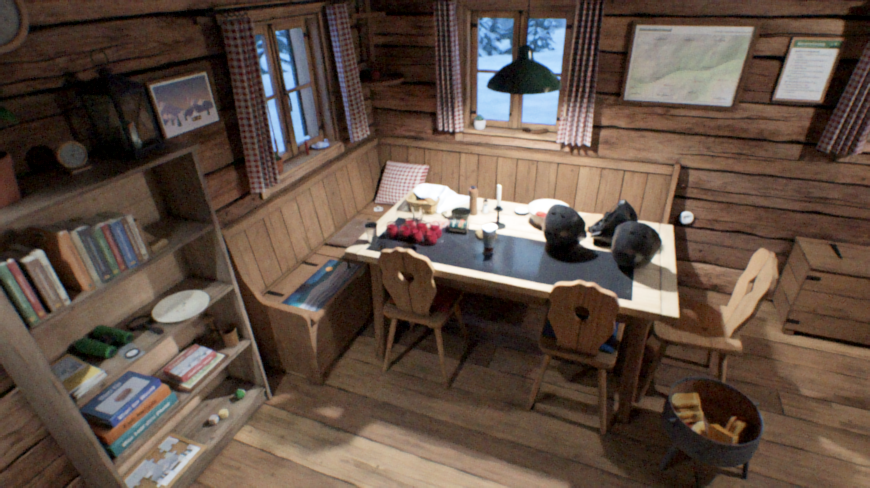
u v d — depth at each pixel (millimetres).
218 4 2133
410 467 2184
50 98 1582
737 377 2615
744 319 2128
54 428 1710
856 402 2451
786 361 2712
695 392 2268
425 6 3056
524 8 2844
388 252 2212
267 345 2624
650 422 2370
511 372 2682
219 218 2354
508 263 2277
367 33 3294
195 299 2034
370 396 2553
